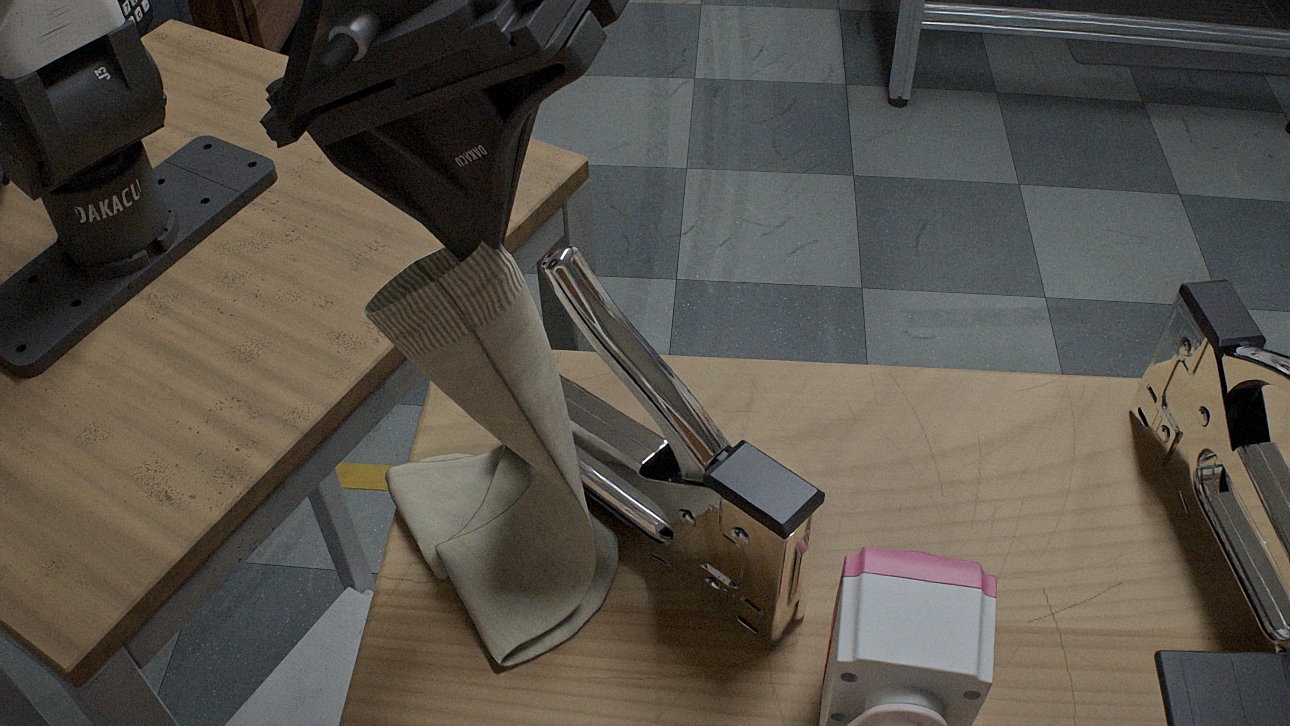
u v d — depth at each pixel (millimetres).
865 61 2391
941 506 517
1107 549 497
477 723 452
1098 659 461
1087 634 469
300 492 580
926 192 2090
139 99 559
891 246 1992
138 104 560
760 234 2021
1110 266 1946
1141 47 2414
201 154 704
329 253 651
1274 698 399
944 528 508
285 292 630
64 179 582
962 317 1870
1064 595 482
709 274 1954
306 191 690
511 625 472
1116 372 1779
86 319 607
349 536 1297
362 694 461
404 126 359
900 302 1897
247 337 607
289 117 284
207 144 712
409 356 422
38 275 632
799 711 451
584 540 475
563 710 455
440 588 495
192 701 1439
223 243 660
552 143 2218
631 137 2224
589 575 474
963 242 1995
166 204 657
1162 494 516
